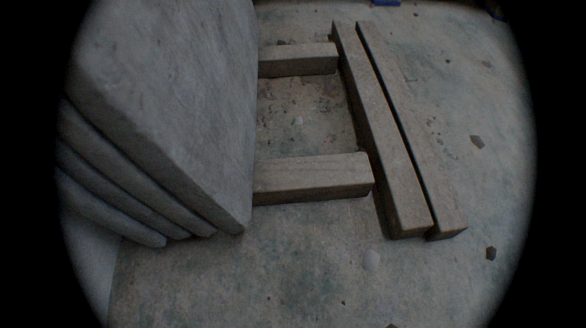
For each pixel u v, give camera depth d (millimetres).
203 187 180
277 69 486
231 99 269
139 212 200
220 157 217
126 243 309
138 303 266
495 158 380
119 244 307
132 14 120
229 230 253
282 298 275
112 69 103
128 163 145
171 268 293
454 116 436
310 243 311
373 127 364
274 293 278
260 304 271
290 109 450
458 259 291
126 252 302
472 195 342
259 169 325
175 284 282
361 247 307
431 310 260
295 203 343
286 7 692
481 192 344
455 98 465
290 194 318
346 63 471
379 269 291
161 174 156
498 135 410
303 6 695
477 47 587
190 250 307
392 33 606
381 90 411
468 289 268
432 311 259
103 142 127
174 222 230
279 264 297
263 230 322
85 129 115
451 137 407
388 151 338
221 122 231
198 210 207
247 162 291
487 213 324
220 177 210
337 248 307
